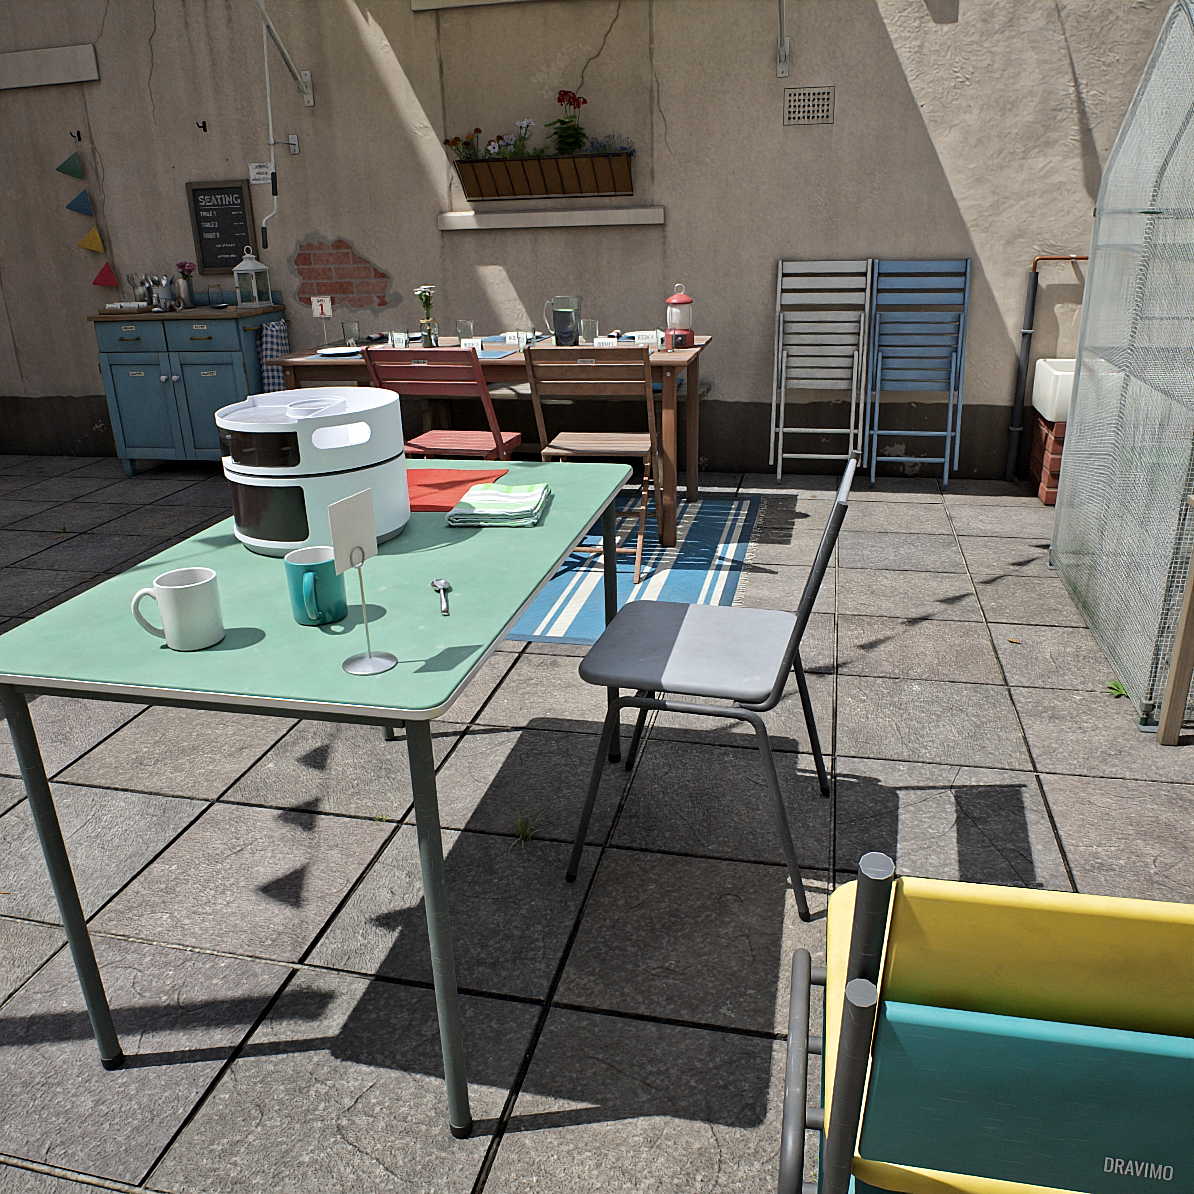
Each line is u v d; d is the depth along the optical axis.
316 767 2.471
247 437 1.606
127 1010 1.710
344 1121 1.487
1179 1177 0.648
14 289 5.700
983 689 2.759
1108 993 0.589
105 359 5.208
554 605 3.441
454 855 2.113
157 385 5.202
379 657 1.266
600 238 4.872
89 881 2.057
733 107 4.532
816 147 4.514
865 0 4.262
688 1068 1.565
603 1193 1.364
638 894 1.974
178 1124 1.487
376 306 5.251
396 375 3.597
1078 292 4.482
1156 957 0.563
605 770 2.419
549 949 1.831
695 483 4.564
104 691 1.252
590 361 3.406
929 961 0.605
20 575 3.928
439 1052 1.609
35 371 5.864
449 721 2.681
